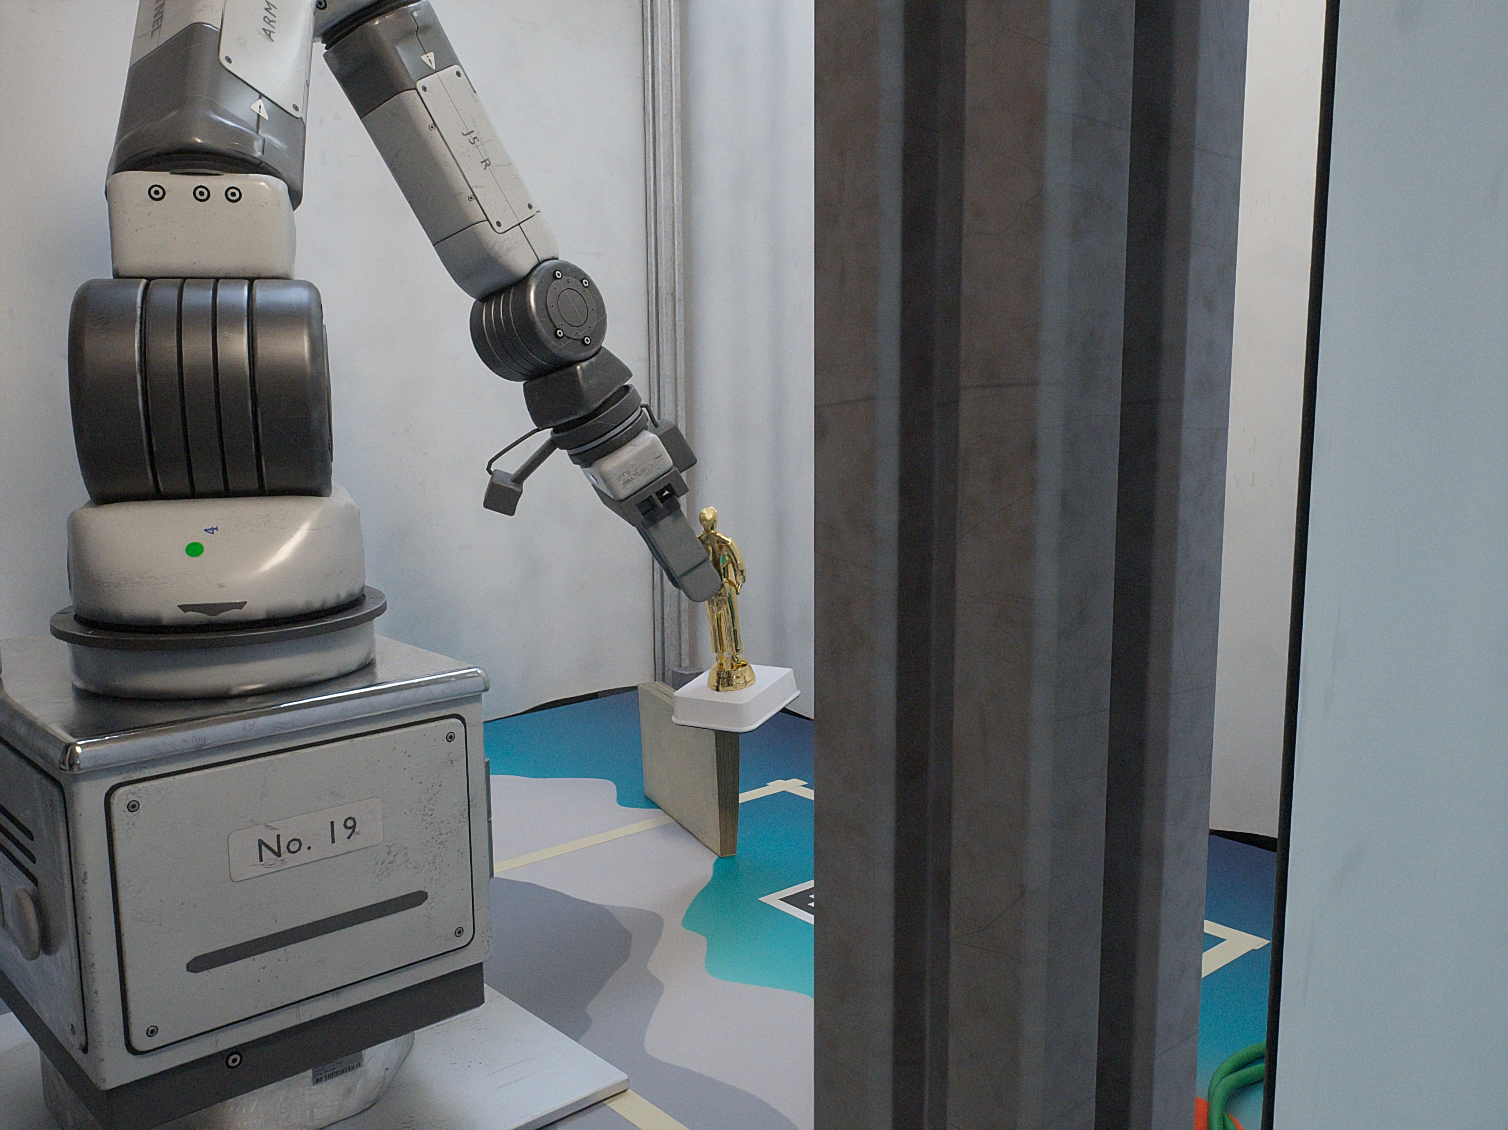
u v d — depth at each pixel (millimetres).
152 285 671
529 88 1500
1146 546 132
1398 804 144
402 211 1412
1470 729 170
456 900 722
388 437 1441
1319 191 99
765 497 1589
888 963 140
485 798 731
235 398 655
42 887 636
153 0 765
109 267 1226
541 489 1574
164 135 697
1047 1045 127
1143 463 131
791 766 1366
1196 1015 145
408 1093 759
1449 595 149
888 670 135
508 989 901
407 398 1442
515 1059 794
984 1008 129
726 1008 873
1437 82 129
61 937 621
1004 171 117
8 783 662
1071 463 118
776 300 1526
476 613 1512
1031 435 118
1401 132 124
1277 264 1098
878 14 125
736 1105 762
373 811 683
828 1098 147
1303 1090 128
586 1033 843
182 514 671
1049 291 115
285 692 668
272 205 711
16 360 1199
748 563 1622
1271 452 1121
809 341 1478
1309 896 121
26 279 1193
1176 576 132
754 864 1112
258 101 738
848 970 143
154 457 656
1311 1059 132
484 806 731
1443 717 154
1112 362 121
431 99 893
